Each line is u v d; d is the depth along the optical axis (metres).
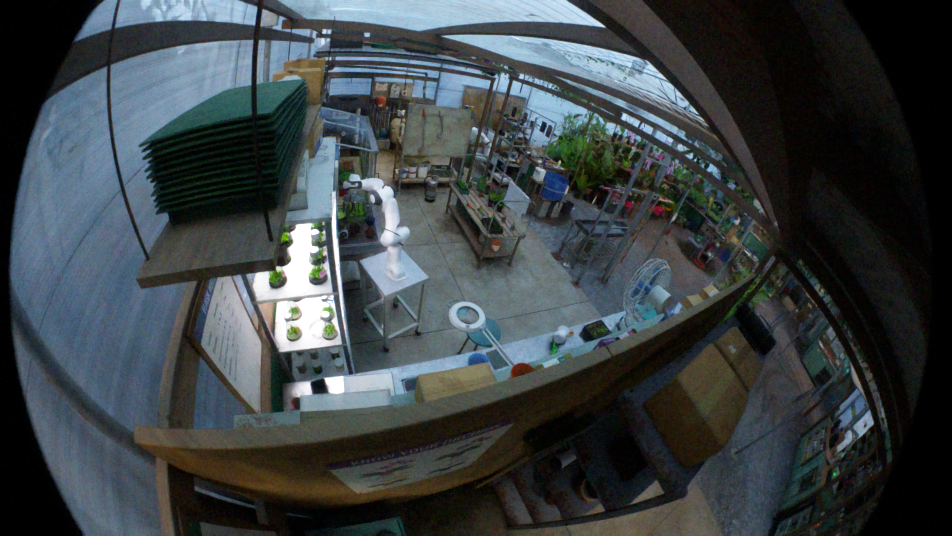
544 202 5.319
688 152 7.230
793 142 0.072
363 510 1.609
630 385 1.303
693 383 0.729
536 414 0.717
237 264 0.351
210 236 0.371
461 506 1.808
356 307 3.005
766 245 9.415
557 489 1.232
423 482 1.032
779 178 0.121
